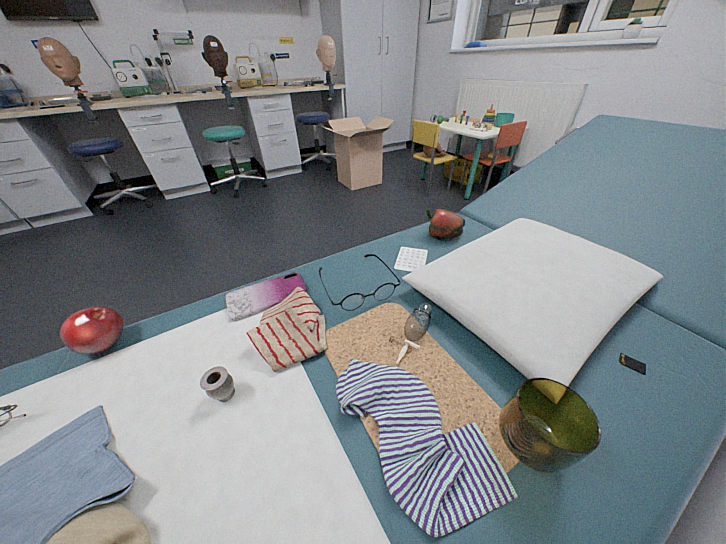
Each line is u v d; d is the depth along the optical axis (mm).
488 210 775
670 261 525
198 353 433
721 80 1277
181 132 2094
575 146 844
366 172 2343
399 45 2675
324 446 323
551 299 399
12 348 1112
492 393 369
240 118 2720
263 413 355
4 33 1759
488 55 2203
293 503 281
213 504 282
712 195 589
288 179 2653
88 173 2334
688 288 484
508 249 501
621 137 806
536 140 2034
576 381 378
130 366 417
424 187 2386
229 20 2286
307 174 2755
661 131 770
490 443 318
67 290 1403
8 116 1592
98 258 1636
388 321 472
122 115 1873
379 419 333
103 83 2116
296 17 2502
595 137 843
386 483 284
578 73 1744
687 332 438
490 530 261
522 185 801
